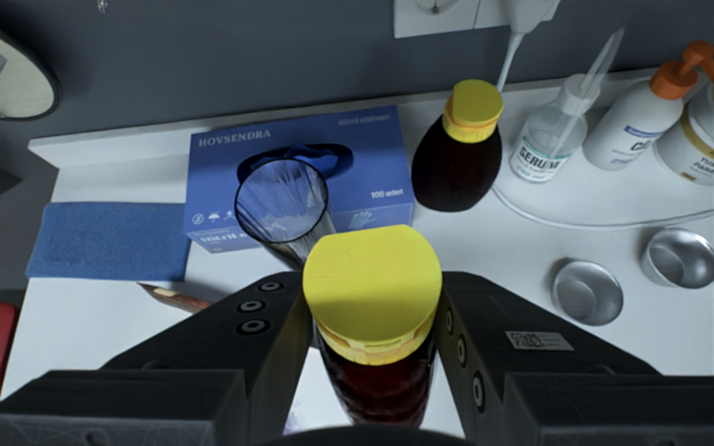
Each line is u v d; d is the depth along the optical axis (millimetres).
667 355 361
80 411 53
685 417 50
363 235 123
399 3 329
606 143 411
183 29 349
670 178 433
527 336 86
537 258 409
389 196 377
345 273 116
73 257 450
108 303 429
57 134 469
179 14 335
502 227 426
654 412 51
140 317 419
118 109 437
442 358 118
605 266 400
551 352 80
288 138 415
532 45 396
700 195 422
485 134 297
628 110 369
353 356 119
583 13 364
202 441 52
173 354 81
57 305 433
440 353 122
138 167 500
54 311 430
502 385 69
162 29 347
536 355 78
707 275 361
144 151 488
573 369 73
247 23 348
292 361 103
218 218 383
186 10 332
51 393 57
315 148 454
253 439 69
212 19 342
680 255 392
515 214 431
